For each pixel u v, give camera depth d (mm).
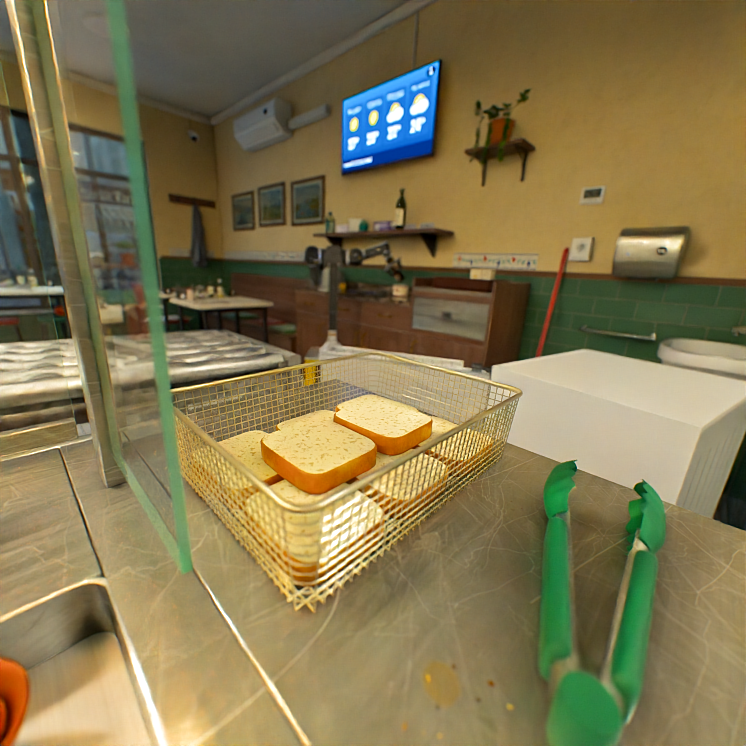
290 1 2491
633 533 292
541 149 2063
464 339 2063
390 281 3030
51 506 296
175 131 4397
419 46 2478
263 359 1207
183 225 4699
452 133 2420
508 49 2093
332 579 221
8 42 3143
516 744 160
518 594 235
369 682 182
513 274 2290
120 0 131
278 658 191
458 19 2263
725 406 838
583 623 218
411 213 2762
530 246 2197
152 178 4338
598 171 1894
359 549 250
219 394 1118
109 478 321
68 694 208
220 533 276
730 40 1501
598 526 304
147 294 159
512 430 1076
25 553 249
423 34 2443
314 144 3392
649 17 1658
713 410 808
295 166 3646
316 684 180
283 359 1260
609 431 851
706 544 289
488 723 167
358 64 2869
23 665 217
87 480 333
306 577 225
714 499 1098
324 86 3171
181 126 4430
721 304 1656
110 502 305
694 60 1583
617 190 1852
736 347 1547
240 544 263
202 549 260
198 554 255
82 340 284
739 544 290
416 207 2721
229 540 269
